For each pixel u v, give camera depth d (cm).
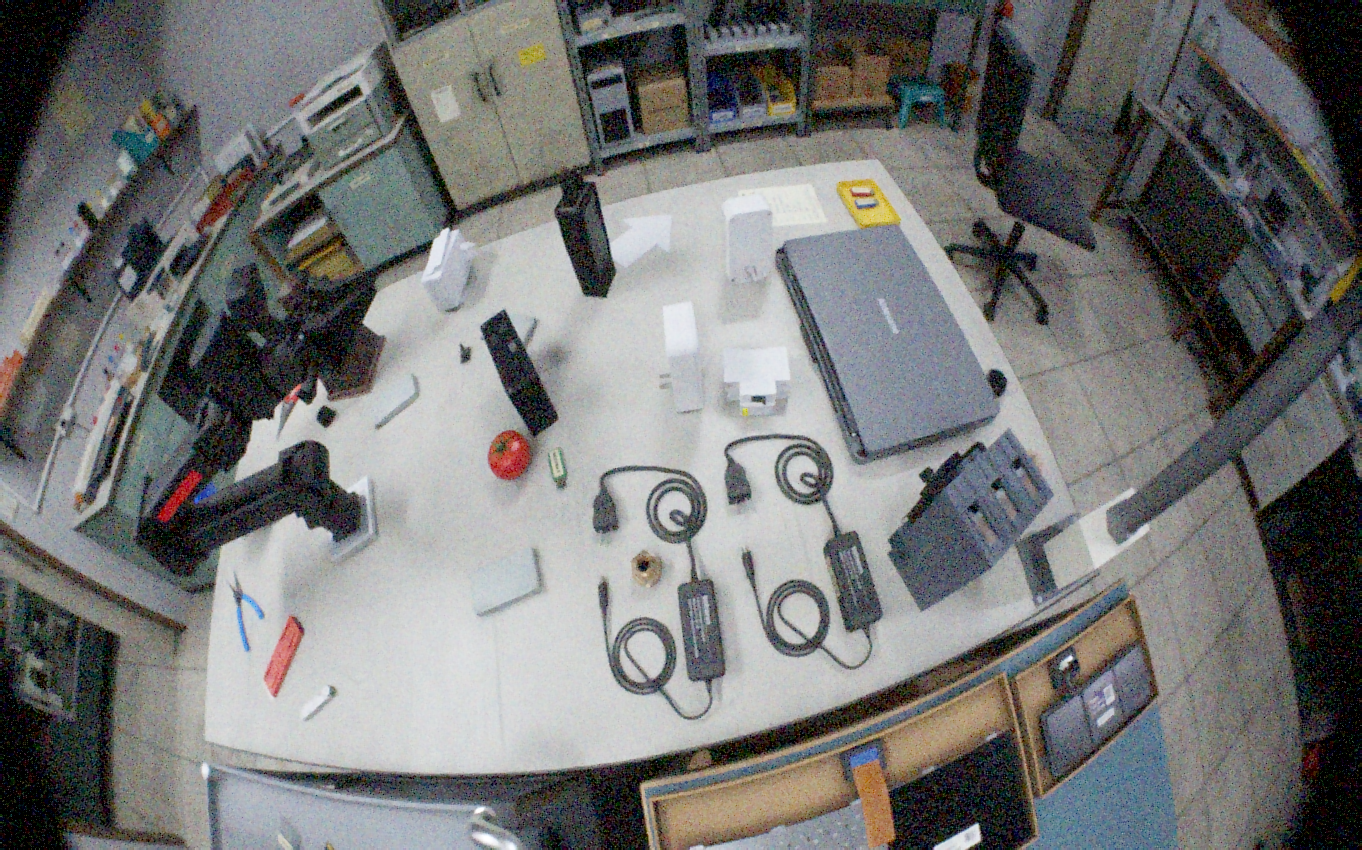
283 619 51.3
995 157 111.2
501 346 55.8
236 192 147.0
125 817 74.8
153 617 107.6
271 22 118.3
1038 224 114.9
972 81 206.8
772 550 50.1
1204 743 67.6
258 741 42.6
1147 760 26.9
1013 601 43.2
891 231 66.4
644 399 60.6
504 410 62.6
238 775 34.9
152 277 103.3
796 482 53.3
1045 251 167.3
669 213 77.5
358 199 167.2
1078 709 30.9
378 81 142.8
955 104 205.0
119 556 93.8
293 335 32.9
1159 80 189.4
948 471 38.6
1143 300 150.1
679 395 55.2
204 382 155.9
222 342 28.2
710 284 68.5
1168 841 21.1
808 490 52.7
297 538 57.2
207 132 138.0
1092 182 194.2
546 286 72.7
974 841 28.2
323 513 47.7
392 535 55.8
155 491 30.7
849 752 34.5
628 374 62.7
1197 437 115.5
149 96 93.9
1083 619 36.2
